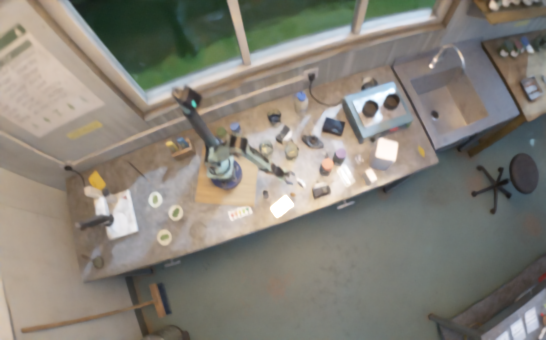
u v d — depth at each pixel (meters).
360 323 2.186
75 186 1.697
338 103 1.714
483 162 2.456
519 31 1.785
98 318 1.709
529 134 2.488
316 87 1.757
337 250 2.359
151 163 1.699
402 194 2.441
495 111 1.665
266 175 1.634
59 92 1.033
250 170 1.637
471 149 2.420
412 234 2.345
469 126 1.650
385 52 1.637
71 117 1.210
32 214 1.455
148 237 1.583
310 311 2.243
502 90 1.702
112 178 1.692
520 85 1.683
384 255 2.319
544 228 2.218
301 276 2.324
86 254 1.576
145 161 1.705
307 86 1.744
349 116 1.618
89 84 1.086
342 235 2.388
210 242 1.556
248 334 2.222
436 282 2.219
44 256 1.439
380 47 1.571
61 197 1.816
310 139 1.634
